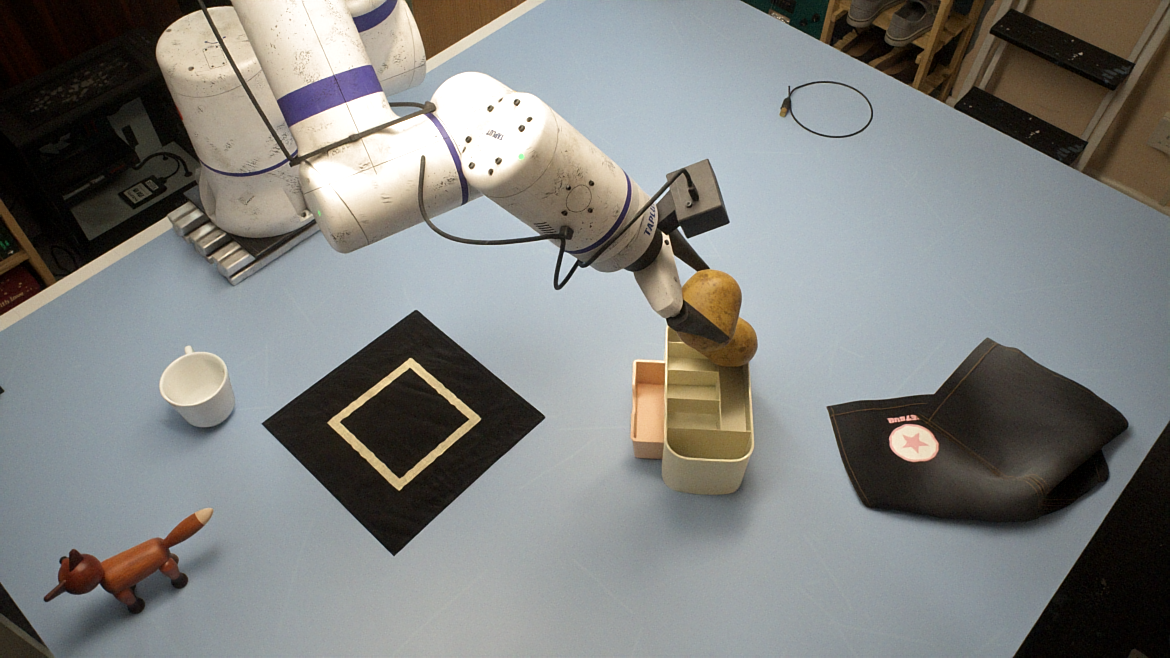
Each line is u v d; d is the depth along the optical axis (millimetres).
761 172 1583
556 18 1841
